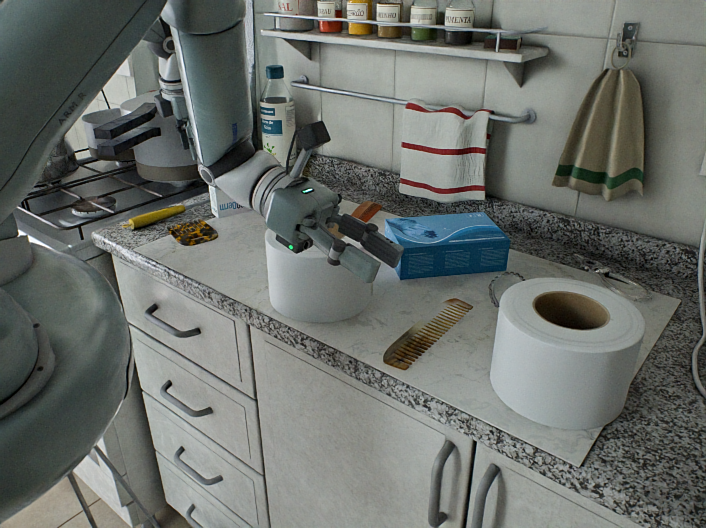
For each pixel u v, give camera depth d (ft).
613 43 2.944
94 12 1.425
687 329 2.655
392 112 3.952
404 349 2.493
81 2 1.406
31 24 1.383
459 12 3.131
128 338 2.340
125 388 2.201
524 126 3.400
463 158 3.477
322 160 4.442
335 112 4.271
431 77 3.667
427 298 2.889
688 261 3.037
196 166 4.321
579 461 1.952
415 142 3.658
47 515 5.197
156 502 4.842
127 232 3.619
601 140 3.077
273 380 3.051
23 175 1.475
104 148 3.612
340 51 4.040
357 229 2.206
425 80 3.702
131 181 4.740
